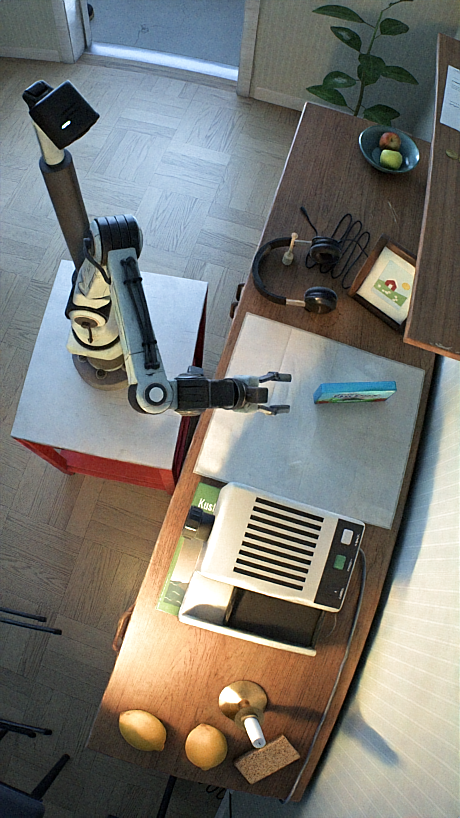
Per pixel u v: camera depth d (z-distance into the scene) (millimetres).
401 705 691
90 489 1772
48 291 2015
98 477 1674
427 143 1330
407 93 2044
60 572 1674
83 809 1362
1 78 2433
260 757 811
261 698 872
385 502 1012
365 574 958
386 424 1066
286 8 1849
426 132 1919
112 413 1243
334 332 1132
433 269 779
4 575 1660
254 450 1044
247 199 2173
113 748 835
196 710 870
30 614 1547
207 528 884
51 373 1272
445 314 754
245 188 2192
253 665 904
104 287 880
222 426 1059
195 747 789
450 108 906
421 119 2081
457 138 879
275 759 809
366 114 1825
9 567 1671
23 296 2006
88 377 1223
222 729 857
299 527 875
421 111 2104
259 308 1147
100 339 1064
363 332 1134
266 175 2219
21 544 1700
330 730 854
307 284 1169
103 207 2147
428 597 788
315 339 1125
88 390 1260
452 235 802
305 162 1286
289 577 847
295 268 1182
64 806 1362
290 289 1164
